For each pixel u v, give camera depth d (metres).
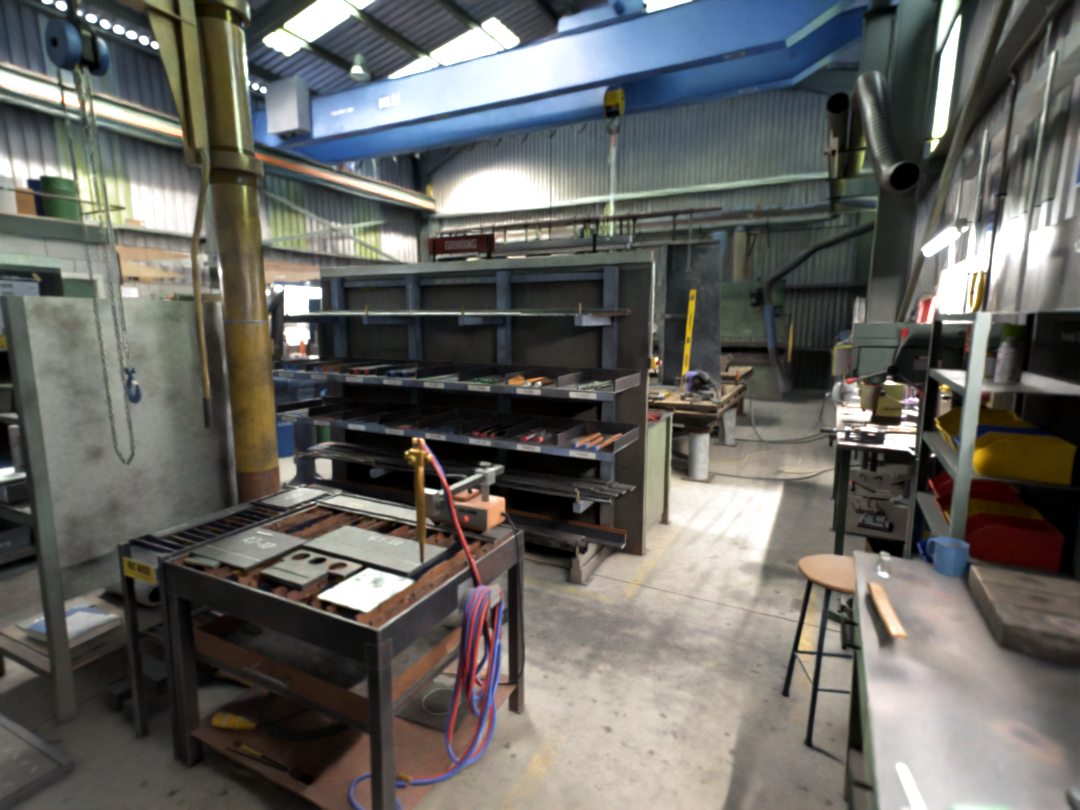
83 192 9.787
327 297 4.938
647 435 3.811
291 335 10.033
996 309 2.899
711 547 4.031
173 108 11.007
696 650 2.794
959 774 0.968
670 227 13.285
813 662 2.709
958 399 2.769
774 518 4.617
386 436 4.835
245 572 1.919
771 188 12.691
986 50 3.086
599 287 3.761
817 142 12.195
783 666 2.675
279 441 6.561
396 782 1.845
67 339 2.252
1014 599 1.428
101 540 2.404
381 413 4.575
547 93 8.276
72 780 2.058
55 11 9.199
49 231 5.929
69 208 6.216
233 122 2.512
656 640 2.876
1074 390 1.751
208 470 2.785
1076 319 1.923
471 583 1.948
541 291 3.965
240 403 2.677
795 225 12.013
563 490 3.570
